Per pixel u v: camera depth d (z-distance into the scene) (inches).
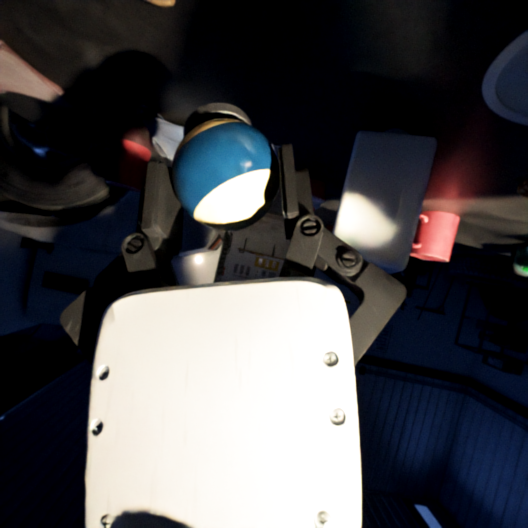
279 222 253.41
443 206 23.97
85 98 19.48
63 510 186.68
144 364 4.26
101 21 11.72
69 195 70.65
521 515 208.05
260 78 12.94
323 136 16.90
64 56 14.95
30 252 89.08
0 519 173.85
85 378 349.45
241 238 251.15
